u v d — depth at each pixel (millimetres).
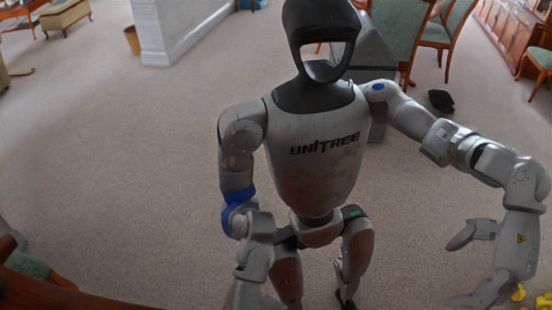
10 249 488
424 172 2118
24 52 2018
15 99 1587
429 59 3497
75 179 1368
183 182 1588
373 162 2074
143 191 1469
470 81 3321
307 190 614
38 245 1042
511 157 385
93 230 1220
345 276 1054
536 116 3110
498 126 2778
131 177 1504
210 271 1292
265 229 459
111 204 1351
